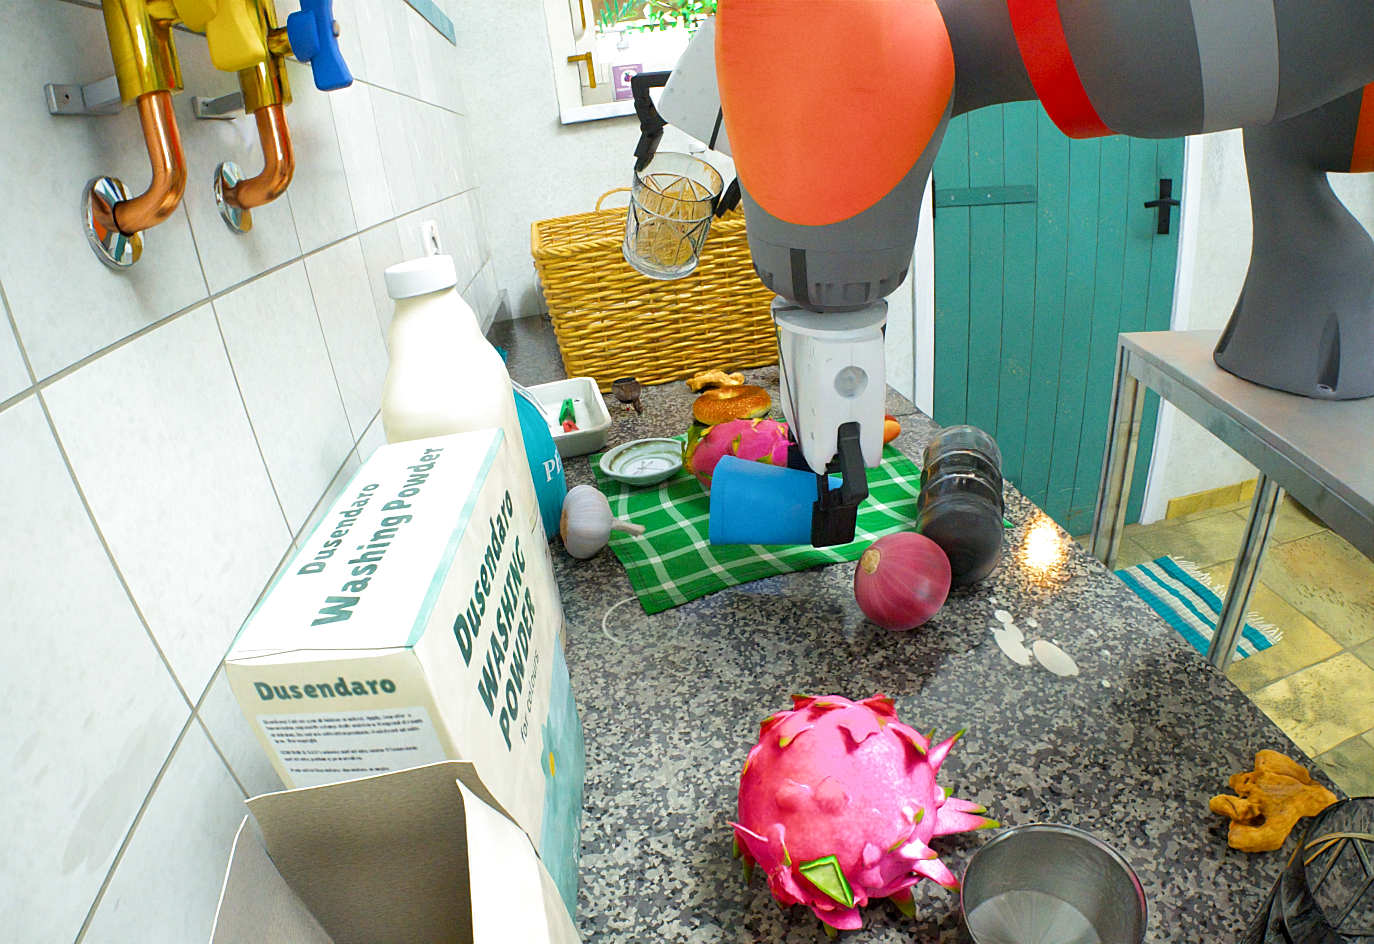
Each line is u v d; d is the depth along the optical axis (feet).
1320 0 0.626
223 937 0.384
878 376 1.420
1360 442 2.036
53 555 0.671
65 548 0.694
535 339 4.530
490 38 4.342
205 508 1.025
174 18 0.726
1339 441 2.065
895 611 1.545
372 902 0.555
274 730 0.683
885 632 1.641
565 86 4.918
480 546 0.894
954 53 1.243
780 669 1.580
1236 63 0.737
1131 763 1.177
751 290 3.245
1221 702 1.249
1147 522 6.862
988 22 1.143
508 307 5.026
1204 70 0.766
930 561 1.542
